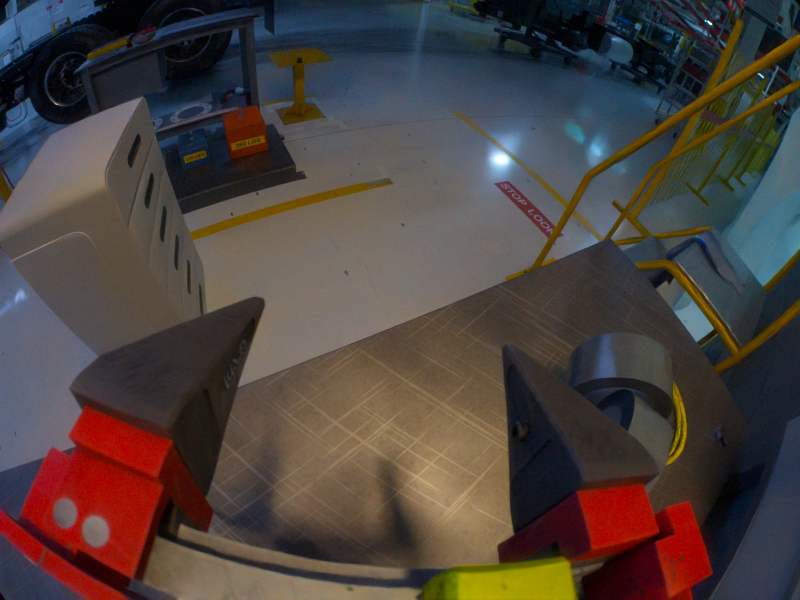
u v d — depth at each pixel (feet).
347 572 0.178
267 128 6.706
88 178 1.614
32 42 10.750
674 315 1.435
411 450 0.952
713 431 1.066
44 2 8.687
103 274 2.162
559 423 0.247
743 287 2.576
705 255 2.754
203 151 5.522
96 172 1.642
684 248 3.007
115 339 2.766
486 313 1.275
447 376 1.107
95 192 1.663
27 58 4.430
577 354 0.982
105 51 3.887
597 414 0.268
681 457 0.992
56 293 1.984
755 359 2.191
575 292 1.408
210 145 6.163
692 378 1.221
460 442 0.983
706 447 1.019
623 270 1.556
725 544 0.775
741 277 2.706
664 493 0.906
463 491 0.895
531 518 0.236
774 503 0.549
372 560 0.753
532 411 0.285
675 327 1.387
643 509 0.186
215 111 6.307
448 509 0.861
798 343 1.488
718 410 1.131
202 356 0.223
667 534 0.174
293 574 0.168
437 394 1.066
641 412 0.709
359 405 1.012
